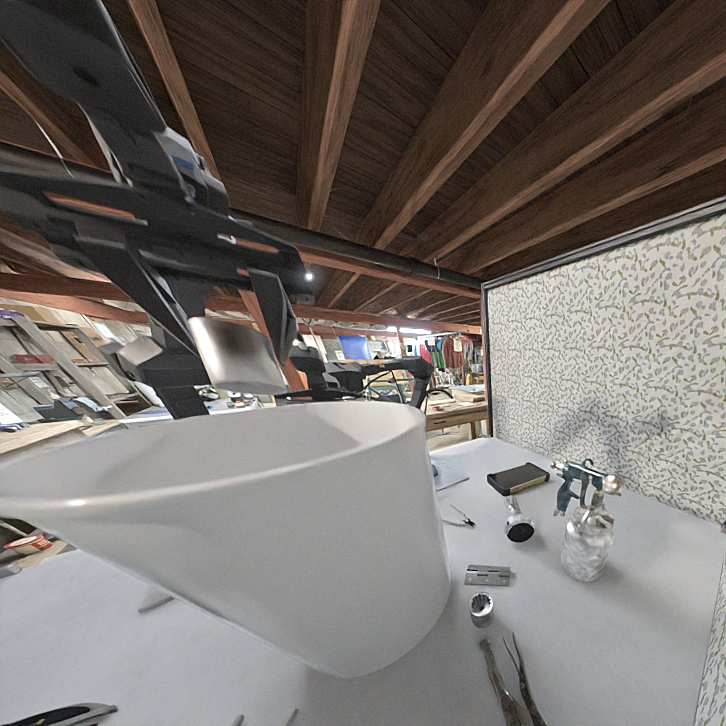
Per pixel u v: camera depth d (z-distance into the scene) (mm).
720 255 436
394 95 841
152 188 157
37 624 369
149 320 275
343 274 2396
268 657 332
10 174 133
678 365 546
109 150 156
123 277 151
